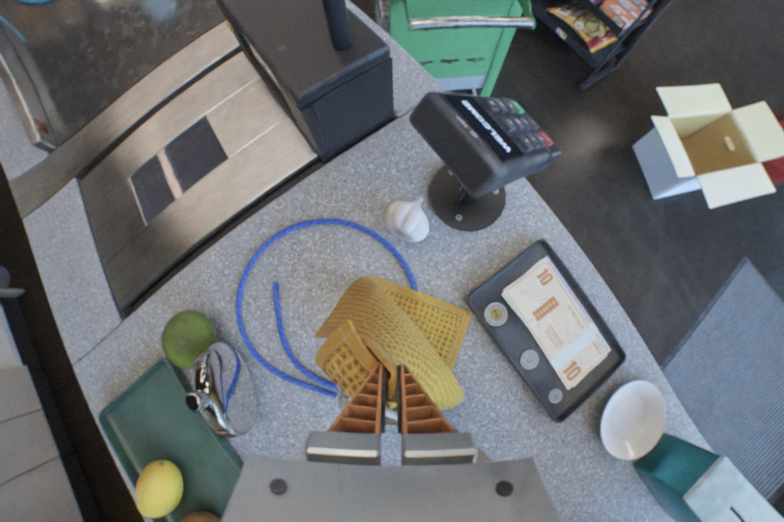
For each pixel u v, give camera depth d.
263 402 0.380
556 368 0.381
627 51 1.333
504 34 0.826
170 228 0.428
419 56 0.902
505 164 0.218
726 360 1.174
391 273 0.413
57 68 0.503
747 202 1.341
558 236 0.421
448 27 0.653
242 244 0.421
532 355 0.386
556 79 1.467
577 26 1.296
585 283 0.409
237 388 0.334
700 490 0.269
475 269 0.413
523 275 0.405
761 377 1.154
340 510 0.088
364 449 0.115
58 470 0.988
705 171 1.341
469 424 0.375
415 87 0.468
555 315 0.394
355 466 0.106
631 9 1.092
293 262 0.416
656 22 1.594
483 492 0.095
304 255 0.418
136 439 0.359
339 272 0.413
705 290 1.249
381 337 0.223
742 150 1.128
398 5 0.702
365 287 0.352
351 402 0.148
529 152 0.262
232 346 0.394
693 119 1.166
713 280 1.258
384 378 0.171
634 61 1.514
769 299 1.229
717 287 1.251
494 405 0.379
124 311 0.420
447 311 0.400
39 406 1.048
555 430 0.371
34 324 1.225
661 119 1.095
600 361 0.384
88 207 0.438
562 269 0.405
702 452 0.296
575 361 0.382
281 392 0.383
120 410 0.367
